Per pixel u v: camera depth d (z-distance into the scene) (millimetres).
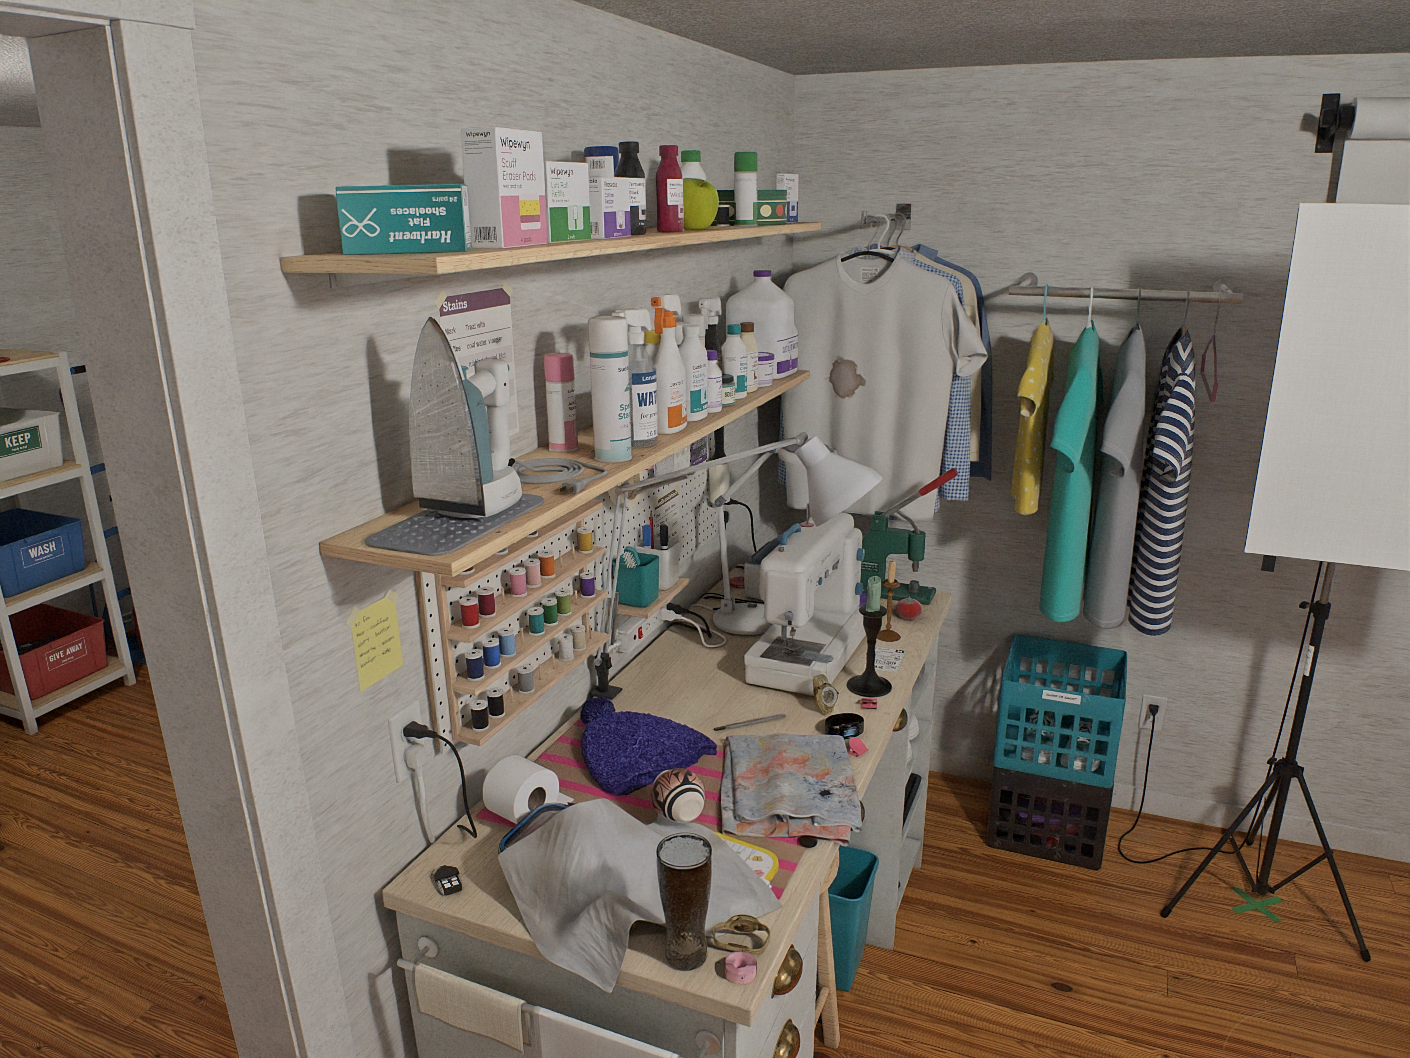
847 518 2237
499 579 1667
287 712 1255
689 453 2300
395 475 1425
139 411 1080
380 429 1384
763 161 2652
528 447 1744
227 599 1146
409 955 1502
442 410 1296
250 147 1119
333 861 1390
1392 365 1798
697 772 1760
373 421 1369
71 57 967
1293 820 2858
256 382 1171
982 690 3143
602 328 1593
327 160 1231
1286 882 2553
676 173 1728
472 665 1555
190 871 2811
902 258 2447
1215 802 2940
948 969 2433
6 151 3671
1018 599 3008
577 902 1387
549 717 1922
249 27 1095
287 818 1274
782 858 1525
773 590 1981
